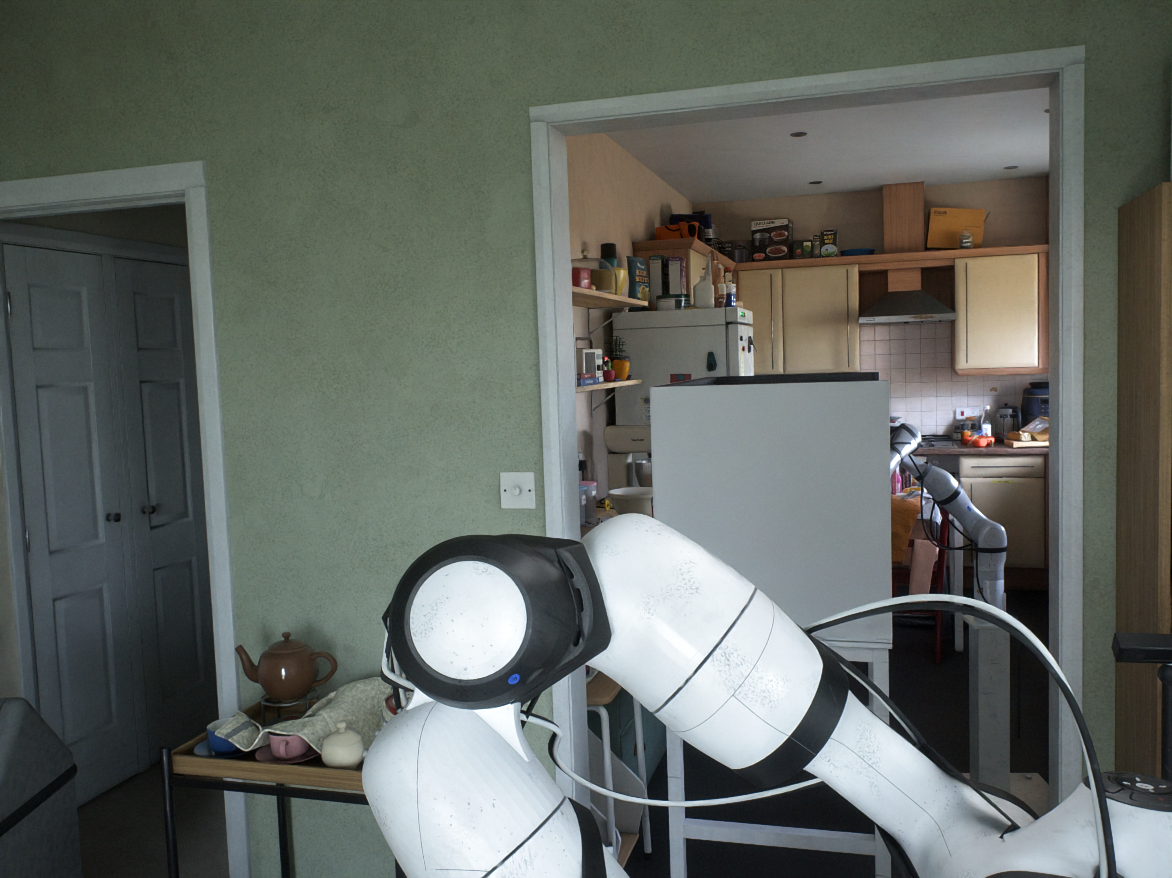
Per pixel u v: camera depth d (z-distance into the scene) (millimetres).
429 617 566
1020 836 629
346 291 2370
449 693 568
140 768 3840
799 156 5520
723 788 3526
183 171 2449
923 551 4810
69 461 3525
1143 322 1717
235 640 2533
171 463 4035
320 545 2448
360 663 2445
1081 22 1890
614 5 2134
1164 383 1621
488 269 2265
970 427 6578
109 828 3383
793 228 6935
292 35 2353
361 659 2443
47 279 3437
